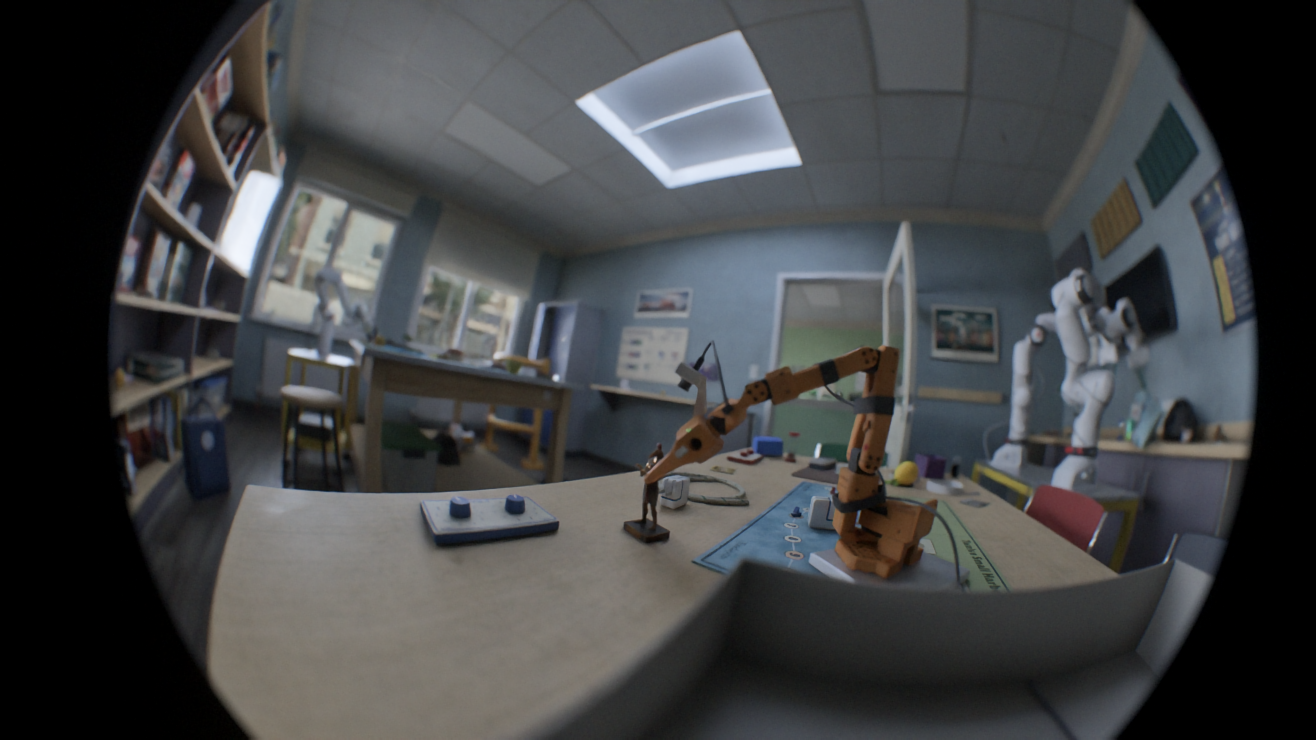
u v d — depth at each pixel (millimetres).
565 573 252
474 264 3353
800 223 2850
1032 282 1648
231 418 800
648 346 3499
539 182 2780
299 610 60
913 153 1636
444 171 2442
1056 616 65
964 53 736
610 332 3855
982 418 1812
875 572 260
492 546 261
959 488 625
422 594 151
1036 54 430
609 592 237
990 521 400
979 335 1898
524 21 1018
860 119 1529
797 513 497
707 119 2044
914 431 2102
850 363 333
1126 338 444
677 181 2721
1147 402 321
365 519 202
